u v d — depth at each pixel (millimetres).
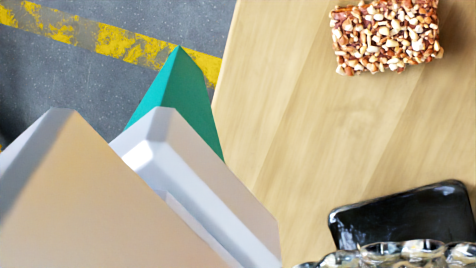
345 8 277
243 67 309
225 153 334
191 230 54
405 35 269
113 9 1265
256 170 334
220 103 321
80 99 1387
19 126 1469
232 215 63
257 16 295
